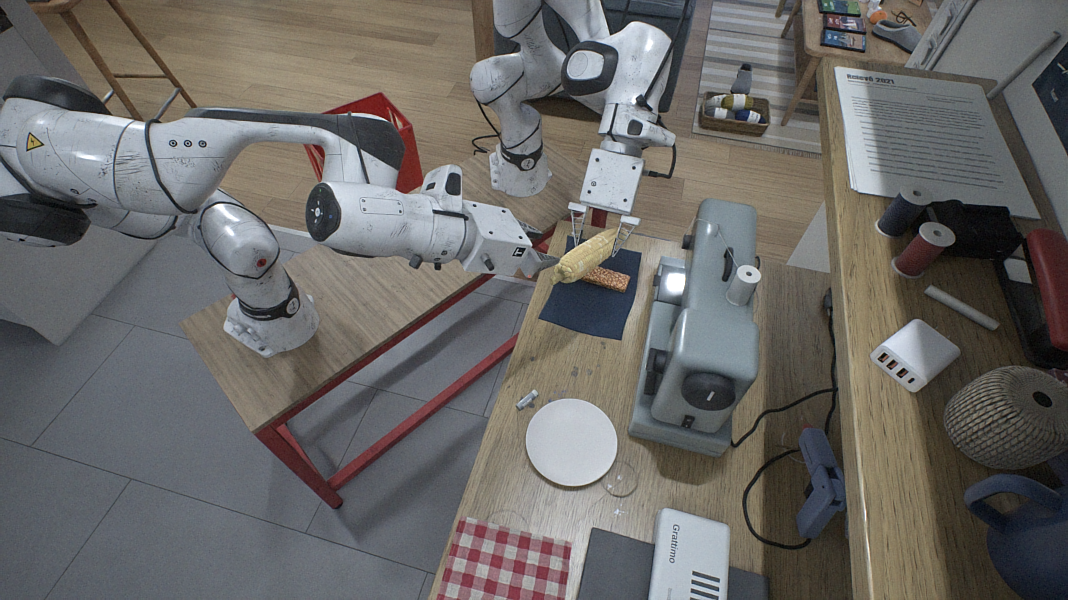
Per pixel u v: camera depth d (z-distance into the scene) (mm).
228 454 1723
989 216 597
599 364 1075
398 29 3342
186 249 2246
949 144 723
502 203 1541
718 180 2514
